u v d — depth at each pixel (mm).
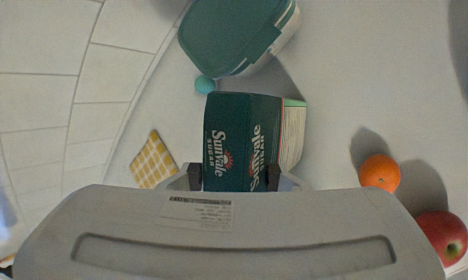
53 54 252
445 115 173
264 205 97
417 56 183
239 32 219
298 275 64
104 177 682
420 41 178
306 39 256
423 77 183
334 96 247
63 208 82
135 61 388
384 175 193
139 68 411
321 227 82
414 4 173
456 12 147
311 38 252
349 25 222
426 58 178
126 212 89
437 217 156
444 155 178
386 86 210
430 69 177
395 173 188
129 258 68
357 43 221
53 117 342
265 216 90
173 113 415
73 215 81
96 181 676
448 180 176
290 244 75
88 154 523
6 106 245
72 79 314
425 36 174
